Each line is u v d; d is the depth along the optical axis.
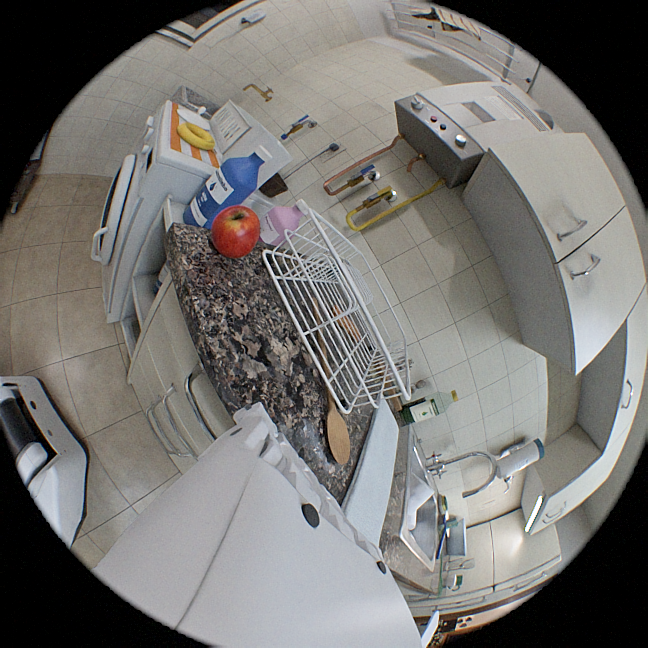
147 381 0.383
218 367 0.168
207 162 0.350
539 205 0.196
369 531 0.185
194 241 0.193
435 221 0.560
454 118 0.270
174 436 0.387
